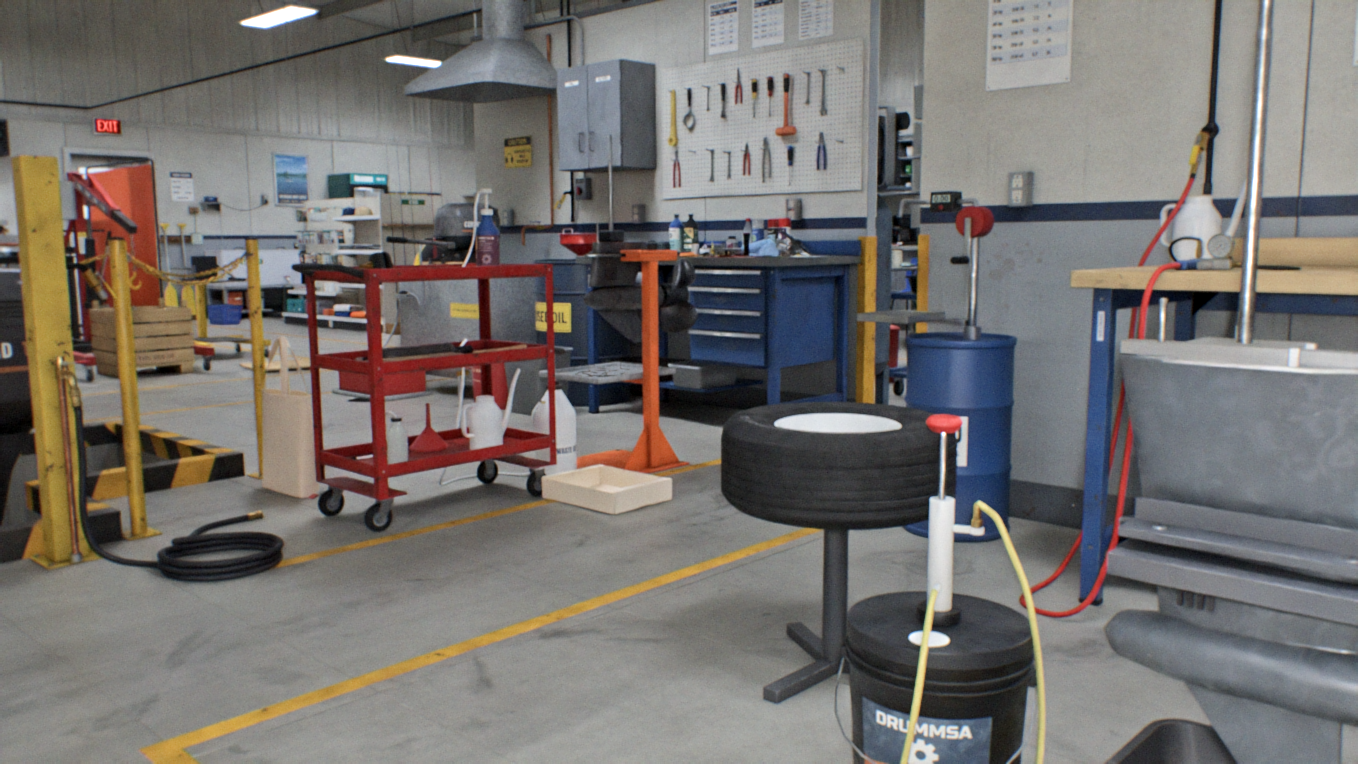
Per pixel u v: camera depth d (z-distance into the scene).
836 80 5.574
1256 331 3.203
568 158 6.622
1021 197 3.613
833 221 5.691
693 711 2.261
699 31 6.191
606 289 4.563
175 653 2.601
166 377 7.983
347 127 15.470
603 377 4.438
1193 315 3.238
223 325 13.016
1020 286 3.698
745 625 2.763
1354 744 2.093
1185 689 2.353
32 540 3.405
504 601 2.960
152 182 10.341
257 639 2.689
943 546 1.704
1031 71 3.590
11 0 12.294
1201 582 1.212
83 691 2.384
